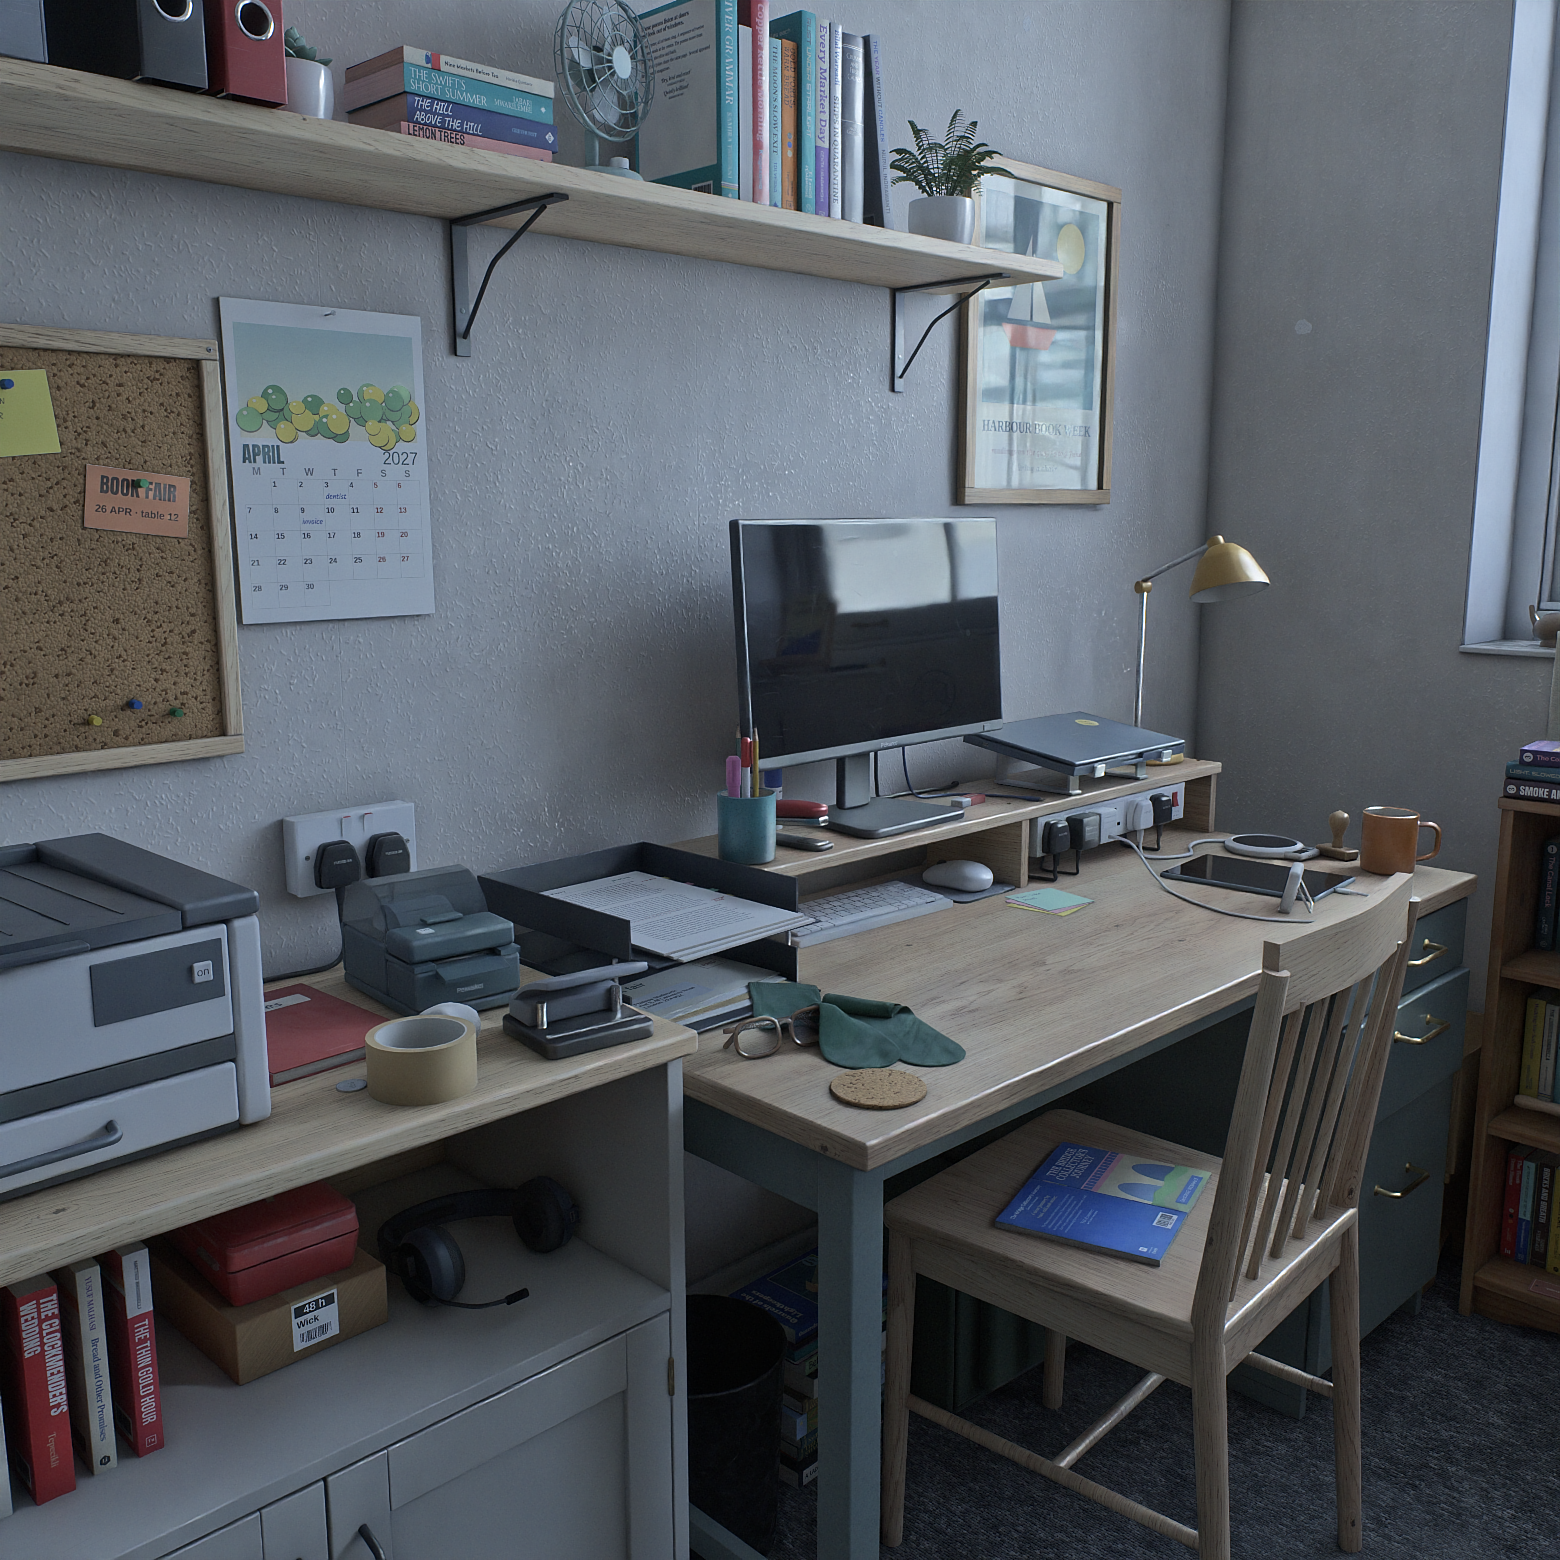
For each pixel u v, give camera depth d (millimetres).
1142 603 2534
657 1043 1383
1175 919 2011
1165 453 2727
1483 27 2392
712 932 1602
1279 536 2752
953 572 2118
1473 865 2570
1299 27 2607
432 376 1657
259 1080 1187
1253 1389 2160
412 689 1689
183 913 1123
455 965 1436
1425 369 2524
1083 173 2447
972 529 2144
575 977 1343
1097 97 2448
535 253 1730
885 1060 1491
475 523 1719
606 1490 1438
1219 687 2880
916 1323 2140
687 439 1926
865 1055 1505
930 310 2225
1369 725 2673
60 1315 1192
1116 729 2410
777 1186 1441
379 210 1588
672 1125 1429
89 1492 1159
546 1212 1498
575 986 1426
